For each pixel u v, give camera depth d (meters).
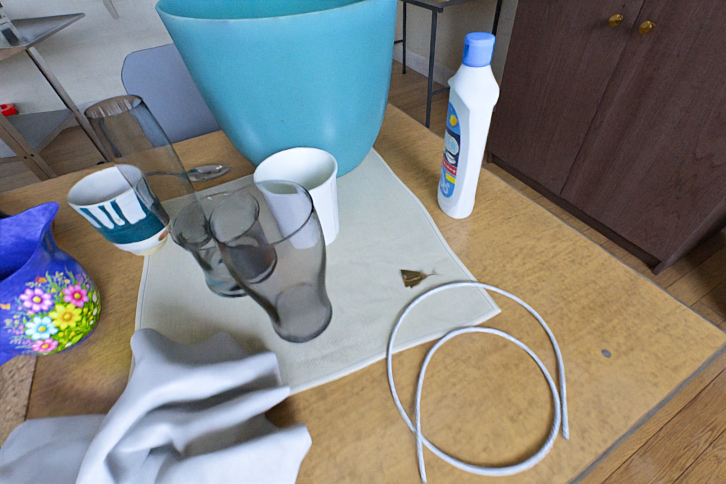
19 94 2.147
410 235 0.447
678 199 1.066
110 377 0.337
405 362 0.331
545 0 1.183
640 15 0.968
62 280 0.317
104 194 0.425
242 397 0.267
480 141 0.376
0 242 0.327
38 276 0.298
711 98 0.906
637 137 1.099
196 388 0.264
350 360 0.333
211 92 0.407
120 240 0.408
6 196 0.563
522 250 0.421
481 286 0.383
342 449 0.282
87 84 2.280
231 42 0.341
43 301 0.303
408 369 0.326
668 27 0.925
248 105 0.396
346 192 0.518
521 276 0.394
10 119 1.566
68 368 0.346
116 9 2.129
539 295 0.375
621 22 1.014
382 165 0.563
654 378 0.308
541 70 1.298
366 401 0.308
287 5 0.555
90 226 0.498
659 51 0.963
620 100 1.100
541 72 1.301
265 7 0.548
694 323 0.342
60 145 2.187
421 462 0.268
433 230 0.451
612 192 1.243
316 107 0.402
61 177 0.594
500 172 1.731
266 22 0.325
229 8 0.520
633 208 1.200
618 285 0.378
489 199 0.491
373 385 0.317
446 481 0.263
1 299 0.279
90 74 2.256
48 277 0.307
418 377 0.320
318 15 0.332
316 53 0.357
